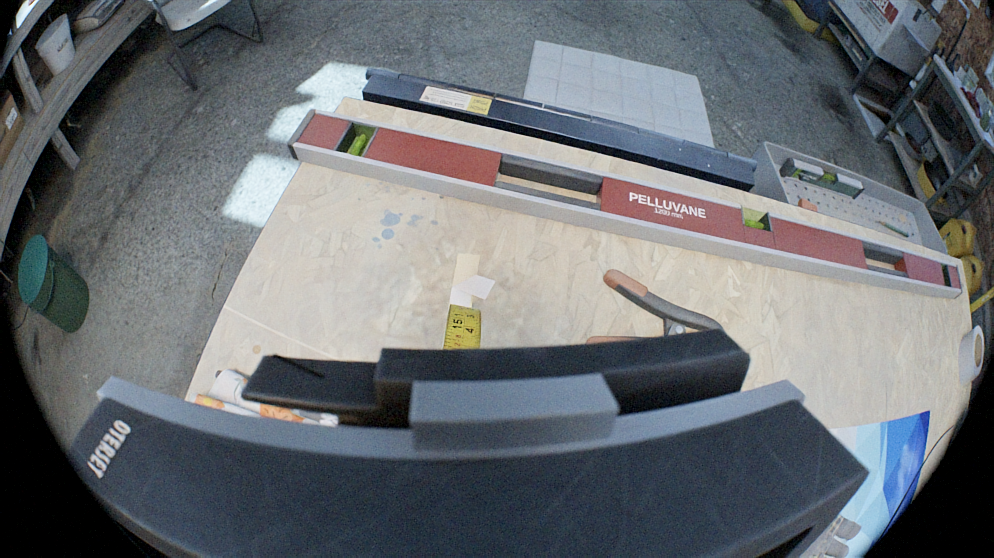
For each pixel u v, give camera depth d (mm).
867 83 2467
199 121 1733
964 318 420
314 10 2355
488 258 443
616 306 423
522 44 2291
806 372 383
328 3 2412
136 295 1187
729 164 606
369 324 385
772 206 529
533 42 2315
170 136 1659
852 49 2588
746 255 458
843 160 2074
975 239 1471
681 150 611
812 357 395
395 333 383
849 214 687
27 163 1021
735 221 469
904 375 369
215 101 1821
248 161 1627
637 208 466
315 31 2217
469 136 544
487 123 617
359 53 2117
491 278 429
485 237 458
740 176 594
